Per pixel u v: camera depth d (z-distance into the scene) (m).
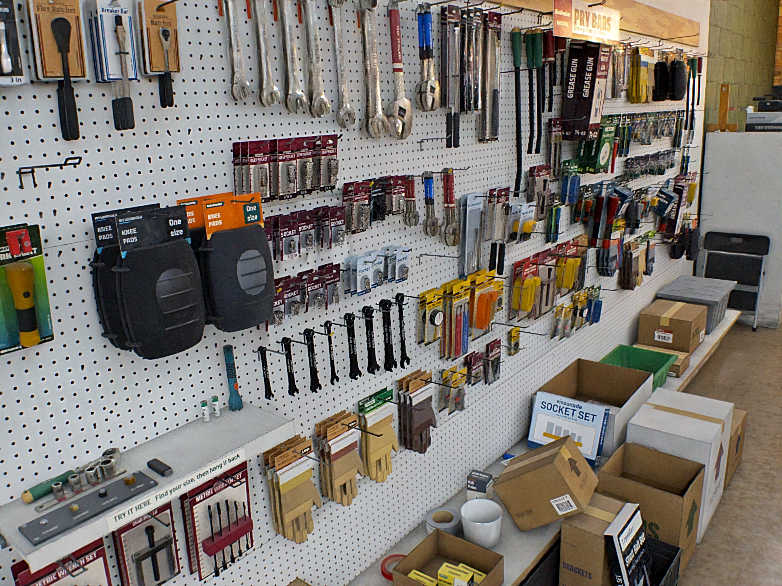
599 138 2.646
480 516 2.160
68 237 1.145
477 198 2.111
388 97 1.776
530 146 2.377
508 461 2.526
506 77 2.250
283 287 1.449
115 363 1.251
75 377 1.191
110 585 1.234
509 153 2.337
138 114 1.217
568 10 2.116
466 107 2.014
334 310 1.725
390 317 1.861
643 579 1.980
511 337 2.516
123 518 1.088
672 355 3.192
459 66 2.019
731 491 2.714
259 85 1.396
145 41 1.161
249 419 1.406
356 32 1.643
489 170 2.244
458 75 1.910
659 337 3.591
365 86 1.655
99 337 1.218
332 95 1.609
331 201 1.659
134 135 1.222
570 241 2.867
